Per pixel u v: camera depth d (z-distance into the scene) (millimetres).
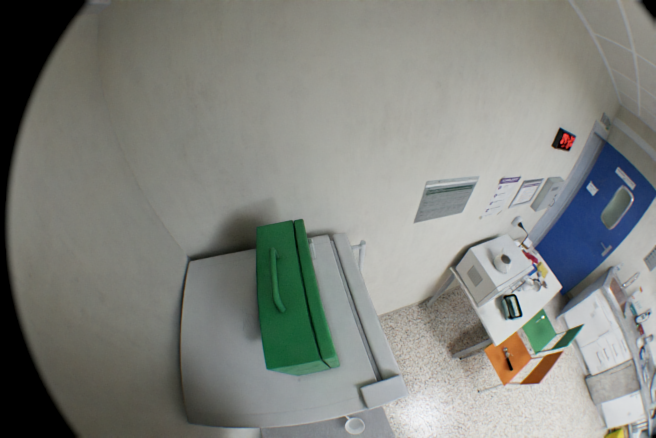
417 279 1473
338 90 429
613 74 424
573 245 1845
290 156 518
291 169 548
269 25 261
